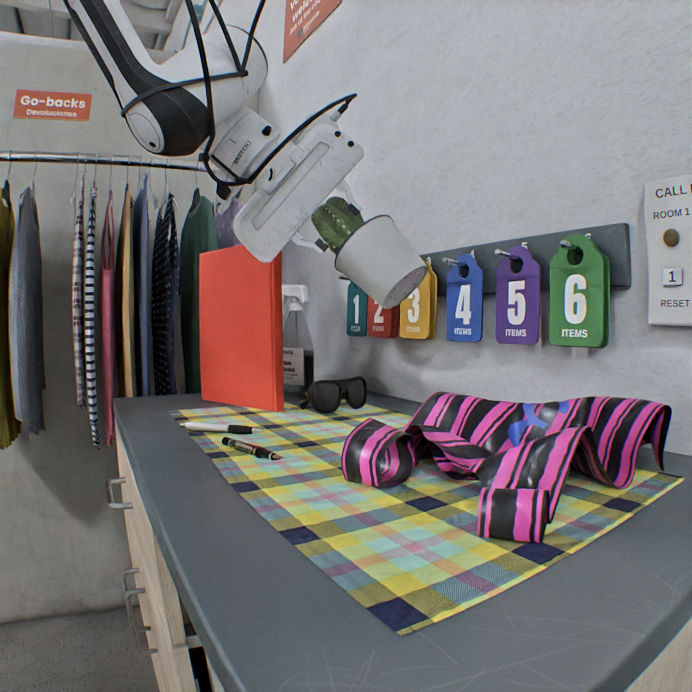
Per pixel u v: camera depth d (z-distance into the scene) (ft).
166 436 2.155
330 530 1.178
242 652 0.672
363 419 2.592
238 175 1.861
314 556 1.032
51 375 4.628
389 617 0.783
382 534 1.151
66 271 4.677
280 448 1.989
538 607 0.777
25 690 3.338
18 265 3.030
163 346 4.091
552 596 0.809
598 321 1.827
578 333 1.914
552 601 0.791
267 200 1.944
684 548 0.903
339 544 1.096
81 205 3.324
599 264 1.817
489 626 0.736
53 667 3.690
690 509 1.110
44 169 4.452
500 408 1.812
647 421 1.351
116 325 4.701
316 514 1.282
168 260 3.829
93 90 4.647
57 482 4.657
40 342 4.269
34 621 4.365
